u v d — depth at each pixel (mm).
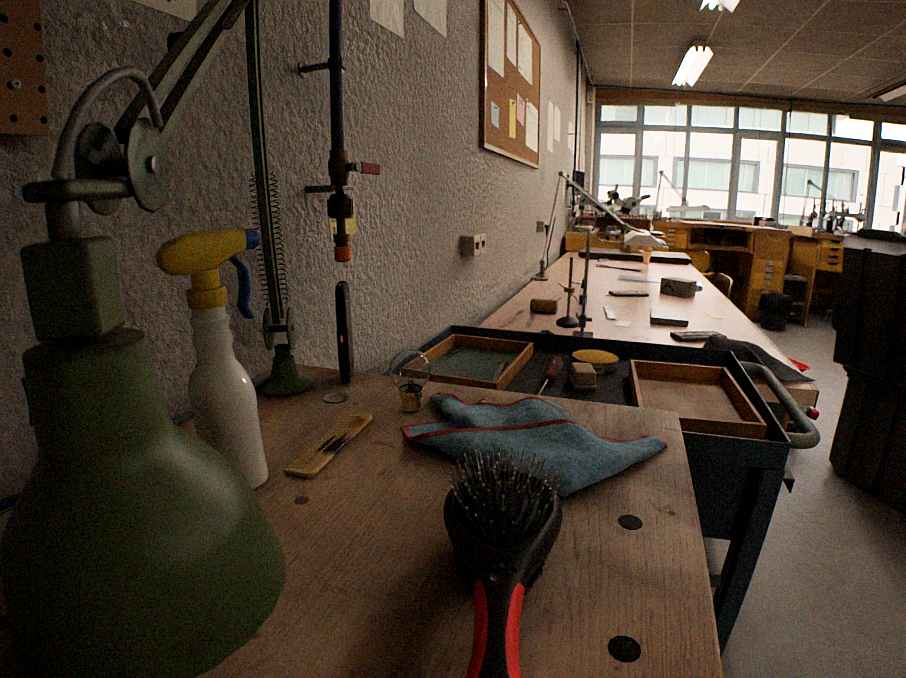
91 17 353
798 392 964
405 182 1031
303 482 398
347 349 595
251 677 217
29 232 341
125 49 394
